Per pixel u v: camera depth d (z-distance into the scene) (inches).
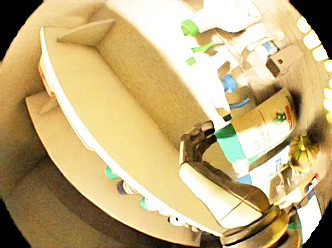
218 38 7.57
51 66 3.77
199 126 6.17
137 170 6.96
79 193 34.88
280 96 5.92
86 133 5.37
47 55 3.34
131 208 15.96
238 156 9.33
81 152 14.22
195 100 11.05
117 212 13.47
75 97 5.26
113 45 9.49
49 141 9.81
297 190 5.51
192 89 10.61
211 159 13.88
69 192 30.86
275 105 6.25
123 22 7.94
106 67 9.84
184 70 9.89
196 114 11.68
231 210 2.12
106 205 12.84
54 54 3.96
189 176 4.01
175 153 12.97
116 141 6.78
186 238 19.83
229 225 2.03
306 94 2.98
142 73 10.71
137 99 12.13
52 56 3.78
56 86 4.38
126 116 8.99
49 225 12.20
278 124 6.42
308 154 3.00
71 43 5.89
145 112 12.17
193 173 3.94
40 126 8.92
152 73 10.56
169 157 11.34
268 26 2.71
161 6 6.58
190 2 5.47
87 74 6.93
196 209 9.82
